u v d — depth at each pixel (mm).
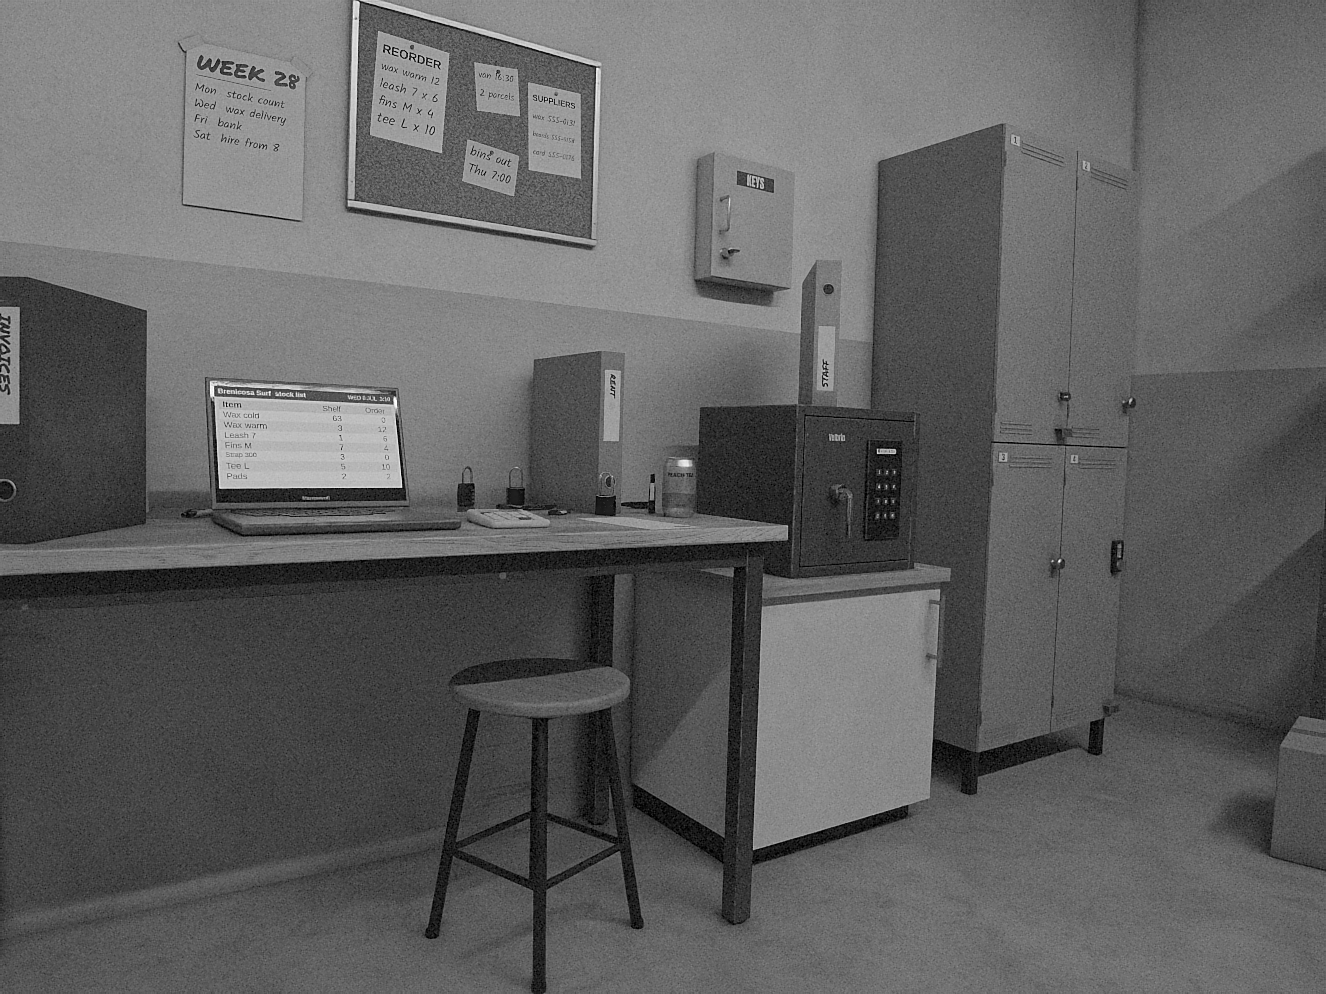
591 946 1599
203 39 1630
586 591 2147
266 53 1691
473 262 1946
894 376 2560
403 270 1863
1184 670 3209
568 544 1405
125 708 1625
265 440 1466
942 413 2422
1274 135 2945
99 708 1601
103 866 1616
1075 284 2452
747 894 1692
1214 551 3124
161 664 1654
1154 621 3301
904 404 2530
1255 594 3012
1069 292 2439
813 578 1904
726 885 1697
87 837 1600
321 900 1724
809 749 1939
